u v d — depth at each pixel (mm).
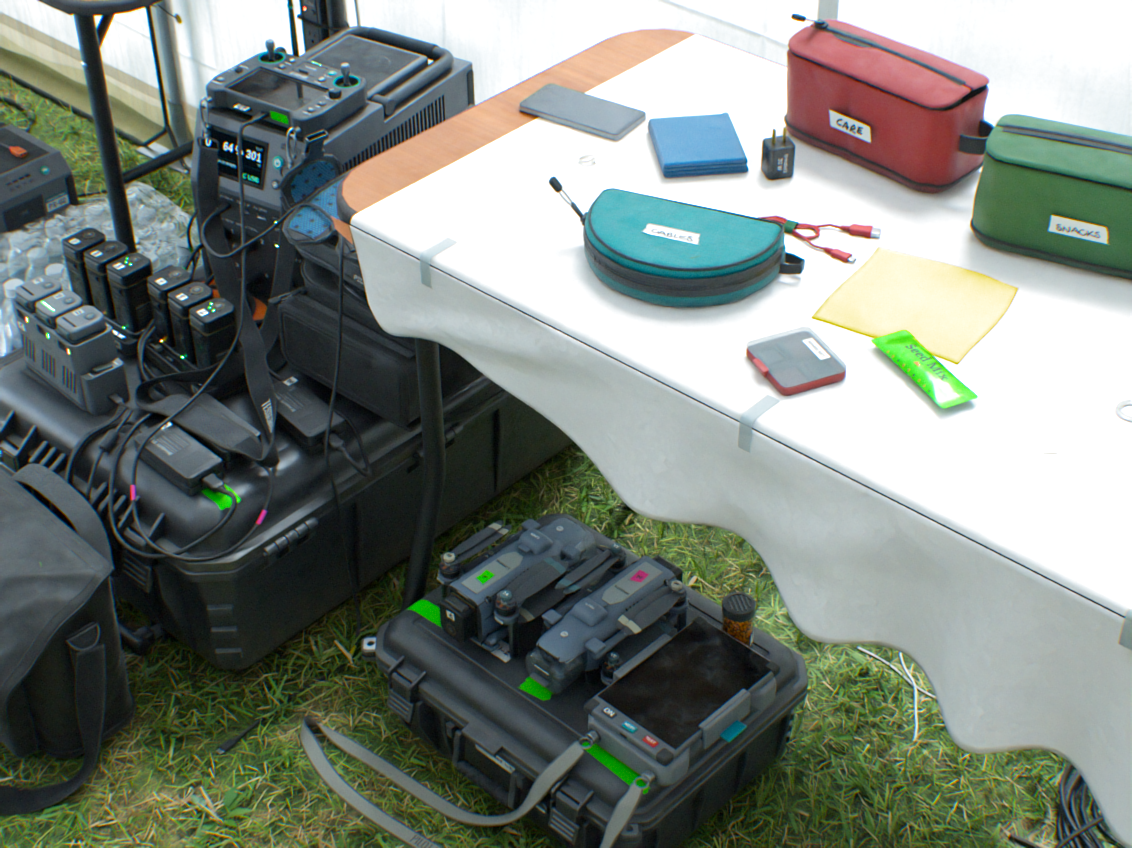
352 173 2075
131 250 2799
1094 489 1618
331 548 2459
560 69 2276
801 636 2506
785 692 2236
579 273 1904
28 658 2205
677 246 1849
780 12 2428
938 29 2269
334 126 2468
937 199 2017
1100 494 1613
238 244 2539
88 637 2254
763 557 1805
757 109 2187
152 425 2411
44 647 2206
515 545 2283
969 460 1652
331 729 2395
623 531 2707
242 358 2445
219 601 2350
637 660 2153
